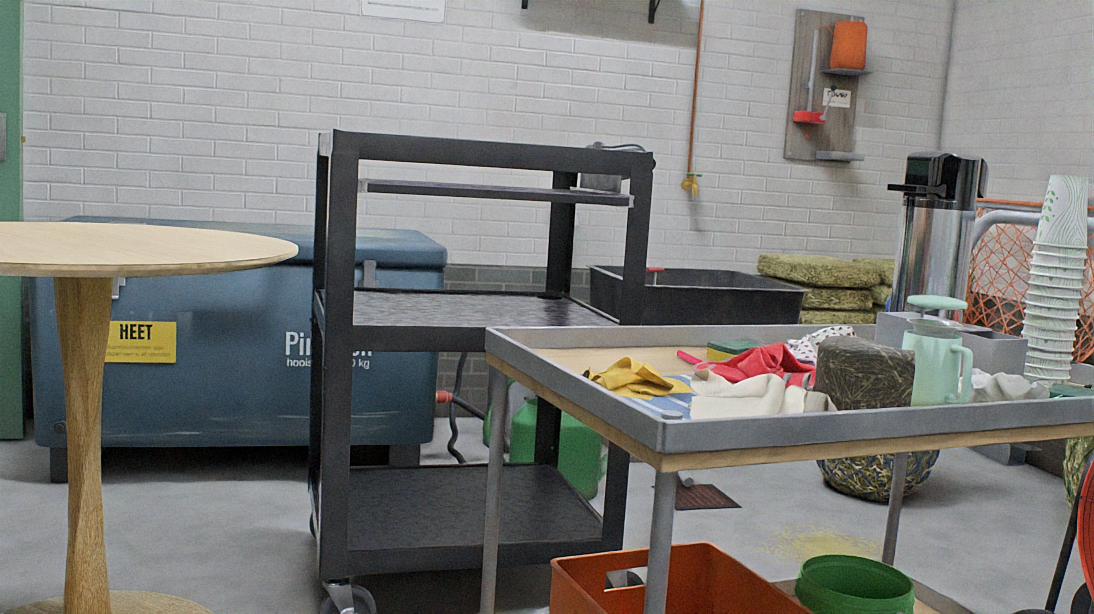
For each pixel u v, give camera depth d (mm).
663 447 1008
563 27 3706
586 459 2918
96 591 1782
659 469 1015
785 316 3415
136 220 3162
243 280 2790
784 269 3773
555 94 3737
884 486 3038
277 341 2846
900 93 4144
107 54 3290
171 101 3369
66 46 3251
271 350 2846
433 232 3690
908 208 1689
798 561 2584
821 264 3618
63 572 2209
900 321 1594
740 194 4011
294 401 2890
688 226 3970
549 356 1490
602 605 1577
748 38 3917
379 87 3555
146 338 2743
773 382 1225
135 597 2046
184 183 3422
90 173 3333
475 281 3764
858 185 4155
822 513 2978
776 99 3990
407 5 3534
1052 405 1239
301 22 3447
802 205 4096
